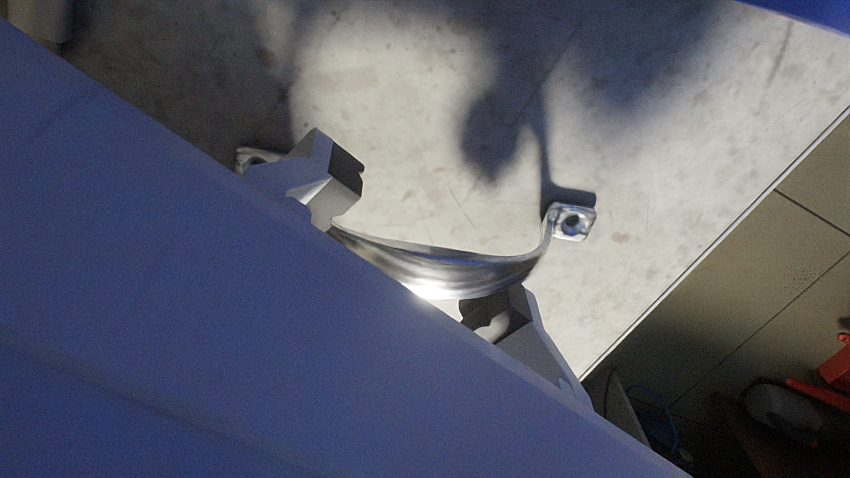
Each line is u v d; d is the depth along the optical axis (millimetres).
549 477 88
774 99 160
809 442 1279
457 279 133
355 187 120
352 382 69
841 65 155
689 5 144
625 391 1363
